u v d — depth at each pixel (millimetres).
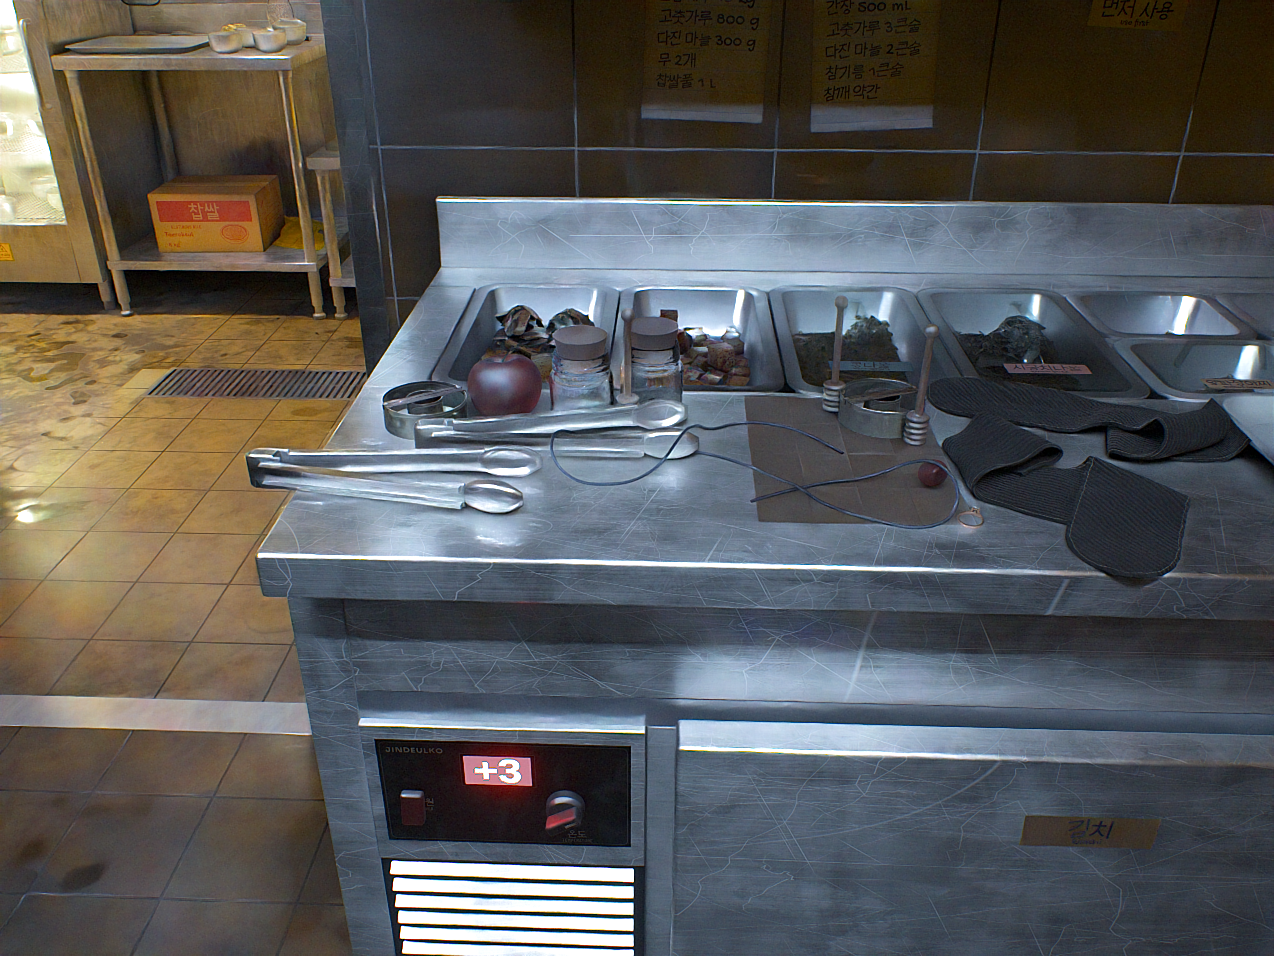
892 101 1310
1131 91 1294
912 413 949
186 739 1852
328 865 1611
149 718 1896
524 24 1287
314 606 866
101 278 3634
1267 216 1335
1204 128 1310
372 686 903
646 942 1040
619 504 862
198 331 3587
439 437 916
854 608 797
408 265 1434
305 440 2869
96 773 1780
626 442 919
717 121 1331
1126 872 906
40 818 1693
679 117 1329
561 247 1391
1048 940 949
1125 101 1300
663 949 1044
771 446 951
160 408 3048
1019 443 908
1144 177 1341
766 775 871
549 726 911
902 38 1276
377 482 855
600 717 909
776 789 878
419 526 832
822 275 1381
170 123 3986
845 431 977
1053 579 778
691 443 918
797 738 872
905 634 855
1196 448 919
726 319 1336
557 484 891
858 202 1352
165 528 2470
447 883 1003
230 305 3815
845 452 940
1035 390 1036
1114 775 856
